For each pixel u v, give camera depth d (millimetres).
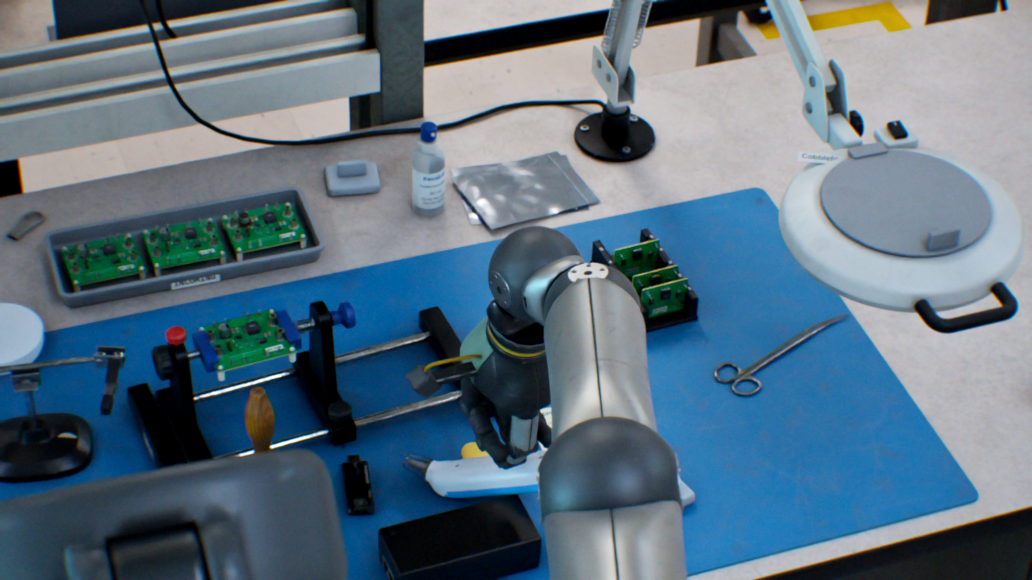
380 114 2515
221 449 2111
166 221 2355
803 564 2020
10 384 2171
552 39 2705
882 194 1852
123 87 2421
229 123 3881
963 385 2208
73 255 2291
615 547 1368
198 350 2042
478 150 2481
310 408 2157
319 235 2326
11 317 2221
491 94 3966
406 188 2426
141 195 2405
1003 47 2666
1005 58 2649
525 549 1980
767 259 2346
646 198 2423
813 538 2042
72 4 2527
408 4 2427
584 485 1445
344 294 2286
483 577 1984
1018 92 2596
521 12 2694
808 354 2234
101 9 2543
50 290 2282
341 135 2496
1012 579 2292
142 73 2472
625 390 1557
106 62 2447
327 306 2271
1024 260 2359
